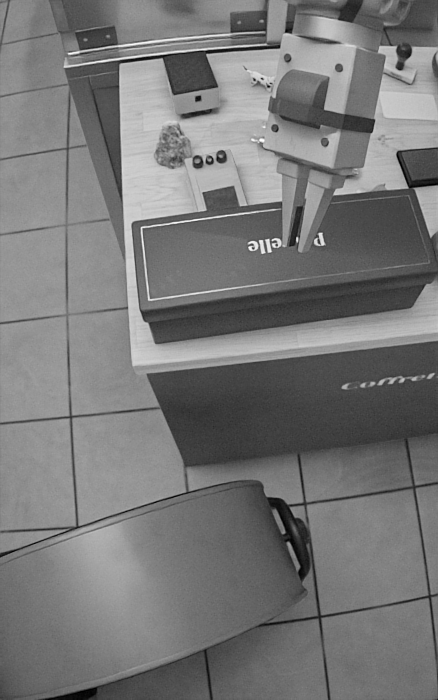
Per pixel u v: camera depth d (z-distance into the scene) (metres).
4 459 1.686
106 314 1.830
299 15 0.401
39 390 1.753
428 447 1.692
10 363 1.780
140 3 0.958
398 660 1.496
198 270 0.760
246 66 1.032
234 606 0.925
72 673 0.837
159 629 0.864
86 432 1.713
